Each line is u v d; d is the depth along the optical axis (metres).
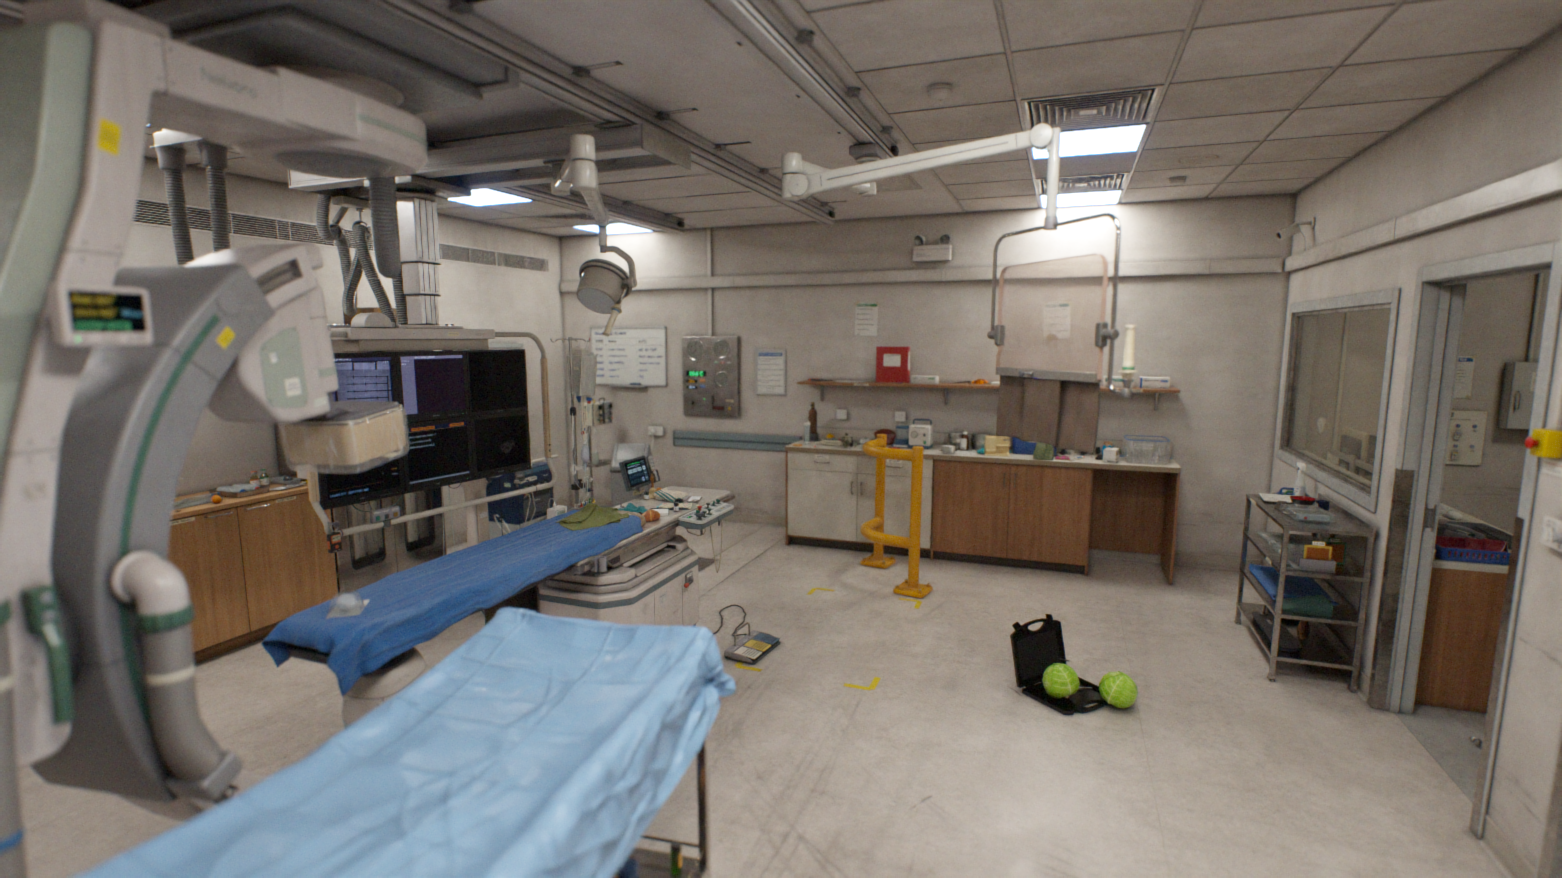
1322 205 4.853
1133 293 5.912
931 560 6.204
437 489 5.771
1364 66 2.876
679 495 4.798
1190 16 2.455
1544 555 2.456
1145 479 6.037
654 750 1.746
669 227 6.436
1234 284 5.653
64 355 1.565
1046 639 4.051
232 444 4.795
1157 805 2.940
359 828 1.427
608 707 1.899
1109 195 5.528
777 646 4.484
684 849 2.699
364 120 2.315
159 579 1.653
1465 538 3.805
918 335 6.573
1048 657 4.043
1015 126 3.731
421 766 1.675
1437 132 3.337
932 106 3.406
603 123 3.229
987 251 6.271
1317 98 3.269
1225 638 4.572
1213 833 2.770
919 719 3.620
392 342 3.841
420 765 1.680
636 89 3.158
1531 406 5.007
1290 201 5.453
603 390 7.840
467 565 3.185
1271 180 4.996
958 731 3.508
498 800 1.549
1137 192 5.430
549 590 3.910
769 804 2.961
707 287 7.201
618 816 1.567
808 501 6.532
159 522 1.755
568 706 1.926
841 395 6.902
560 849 1.333
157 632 1.655
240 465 4.849
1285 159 4.403
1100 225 5.934
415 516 3.874
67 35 1.572
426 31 2.212
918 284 6.514
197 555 4.162
